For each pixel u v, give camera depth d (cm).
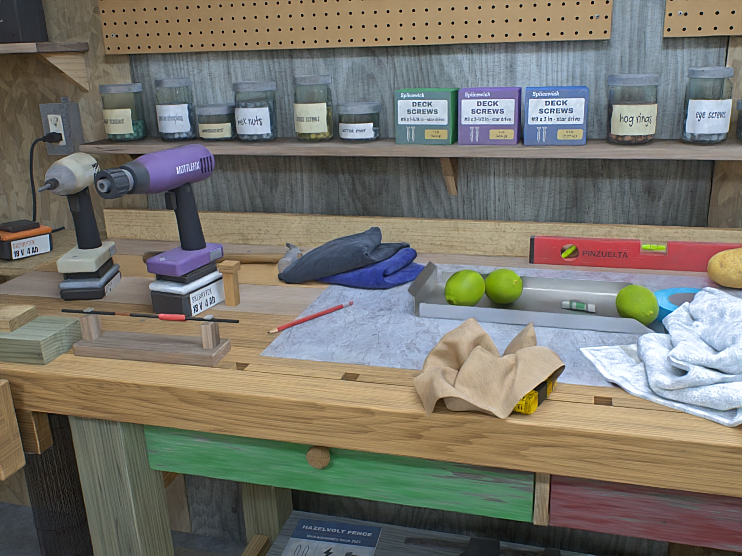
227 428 93.7
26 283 137.7
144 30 154.1
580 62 135.2
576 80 136.4
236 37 149.2
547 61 136.7
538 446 82.6
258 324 113.7
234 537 195.5
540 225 140.8
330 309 117.1
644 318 105.1
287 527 169.4
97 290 126.5
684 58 130.4
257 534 170.2
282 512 169.8
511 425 82.7
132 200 170.7
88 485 110.6
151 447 111.4
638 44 131.6
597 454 80.9
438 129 135.7
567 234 139.9
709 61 129.4
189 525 198.5
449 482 99.0
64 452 190.6
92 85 164.0
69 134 164.2
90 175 125.3
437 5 136.7
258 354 102.7
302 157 155.9
